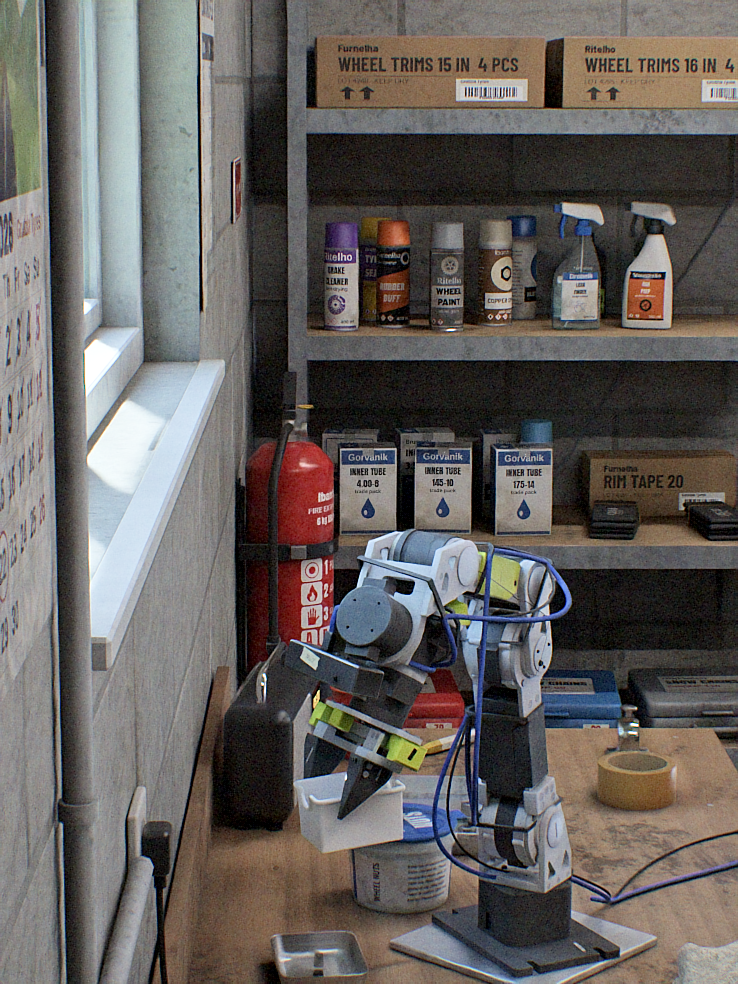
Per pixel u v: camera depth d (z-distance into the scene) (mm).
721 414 4677
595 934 2361
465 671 4768
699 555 4295
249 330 4440
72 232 1333
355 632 2028
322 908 2484
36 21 1257
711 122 4149
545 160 4577
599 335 4229
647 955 2352
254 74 4541
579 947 2325
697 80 4138
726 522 4333
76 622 1375
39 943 1324
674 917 2459
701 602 4746
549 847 2315
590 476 4553
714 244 4612
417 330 4307
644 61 4132
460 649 4759
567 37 4126
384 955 2351
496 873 2352
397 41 4119
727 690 4486
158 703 2195
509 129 4148
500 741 2286
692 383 4664
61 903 1431
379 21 4525
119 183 2743
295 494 3805
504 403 4668
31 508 1238
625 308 4337
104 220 2751
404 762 2021
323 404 4663
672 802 2843
